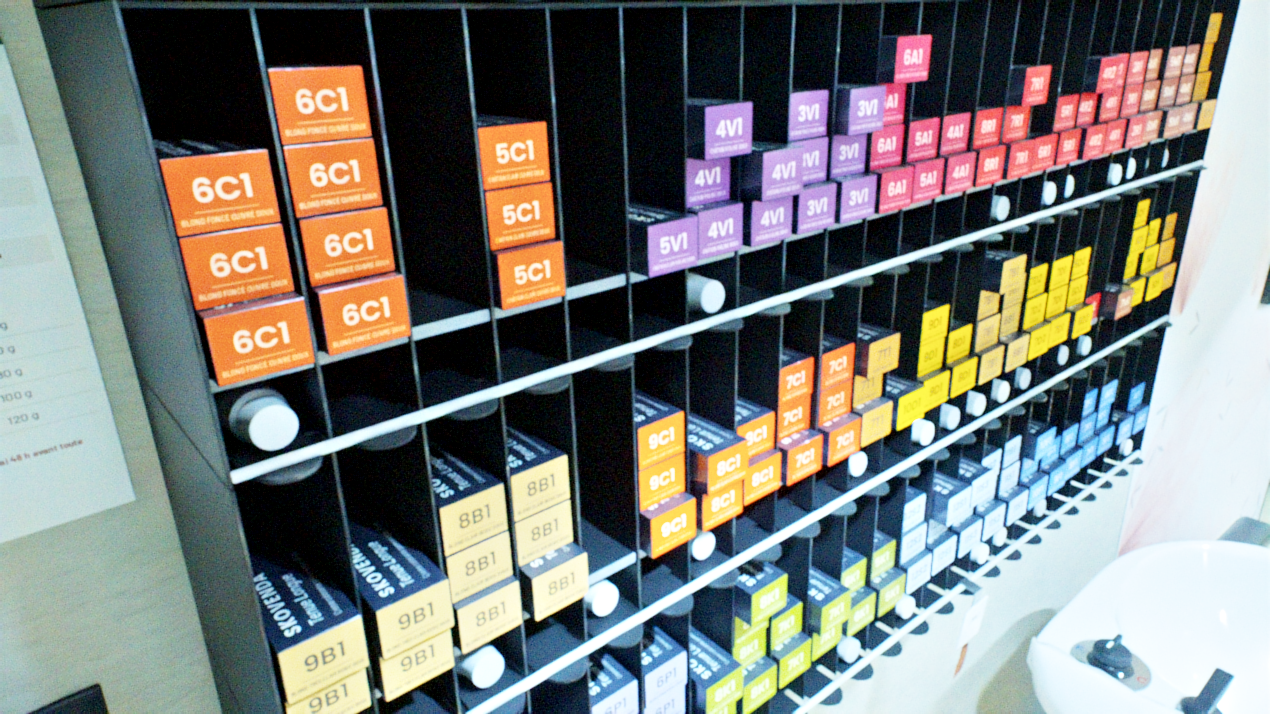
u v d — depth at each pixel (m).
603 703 0.564
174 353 0.371
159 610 0.532
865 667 0.769
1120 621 1.327
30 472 0.466
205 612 0.514
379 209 0.375
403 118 0.447
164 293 0.353
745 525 0.650
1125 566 1.389
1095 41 0.797
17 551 0.475
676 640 0.617
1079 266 0.881
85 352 0.468
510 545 0.478
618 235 0.475
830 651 0.757
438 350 0.488
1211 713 1.073
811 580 0.724
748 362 0.614
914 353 0.715
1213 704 1.081
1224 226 1.680
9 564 0.474
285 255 0.353
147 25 0.448
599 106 0.460
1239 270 1.818
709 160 0.502
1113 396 1.037
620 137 0.452
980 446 0.843
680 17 0.458
